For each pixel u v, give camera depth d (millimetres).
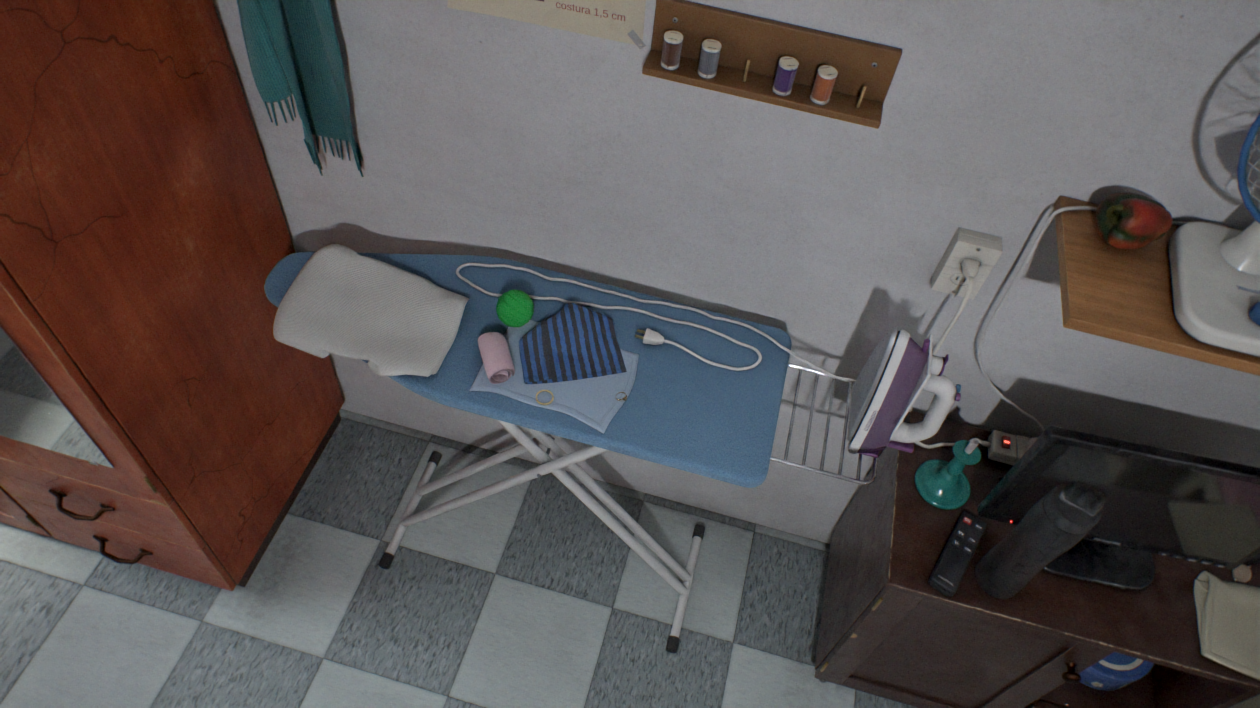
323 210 1706
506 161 1479
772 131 1293
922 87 1176
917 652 1681
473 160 1497
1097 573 1481
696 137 1337
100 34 1148
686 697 1944
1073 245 1182
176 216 1396
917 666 1732
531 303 1449
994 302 1440
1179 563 1523
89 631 1917
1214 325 1066
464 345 1444
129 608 1956
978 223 1325
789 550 2190
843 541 1966
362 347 1404
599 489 1862
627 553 2146
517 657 1966
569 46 1270
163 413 1497
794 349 1663
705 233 1488
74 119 1141
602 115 1351
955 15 1089
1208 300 1093
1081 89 1121
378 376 2147
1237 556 1426
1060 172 1222
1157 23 1034
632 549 2153
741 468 1345
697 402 1415
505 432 2199
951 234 1355
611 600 2068
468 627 1998
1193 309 1080
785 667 2006
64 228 1172
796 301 1560
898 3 1096
